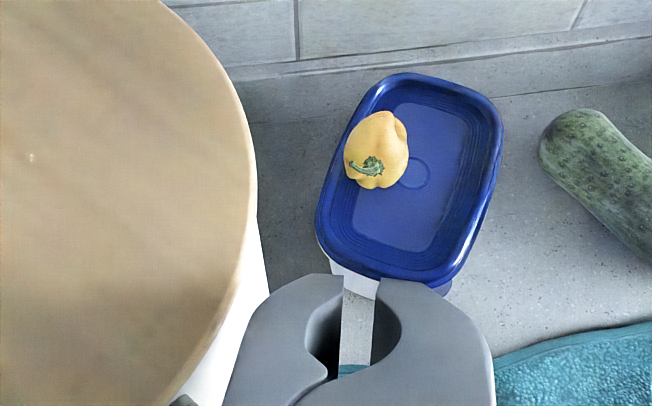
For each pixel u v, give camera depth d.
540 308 0.507
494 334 0.499
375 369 0.186
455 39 0.531
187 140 0.297
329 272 0.517
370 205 0.452
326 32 0.505
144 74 0.311
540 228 0.533
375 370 0.185
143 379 0.256
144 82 0.309
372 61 0.522
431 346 0.197
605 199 0.502
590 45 0.533
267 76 0.517
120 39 0.318
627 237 0.503
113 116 0.302
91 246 0.277
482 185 0.450
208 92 0.307
